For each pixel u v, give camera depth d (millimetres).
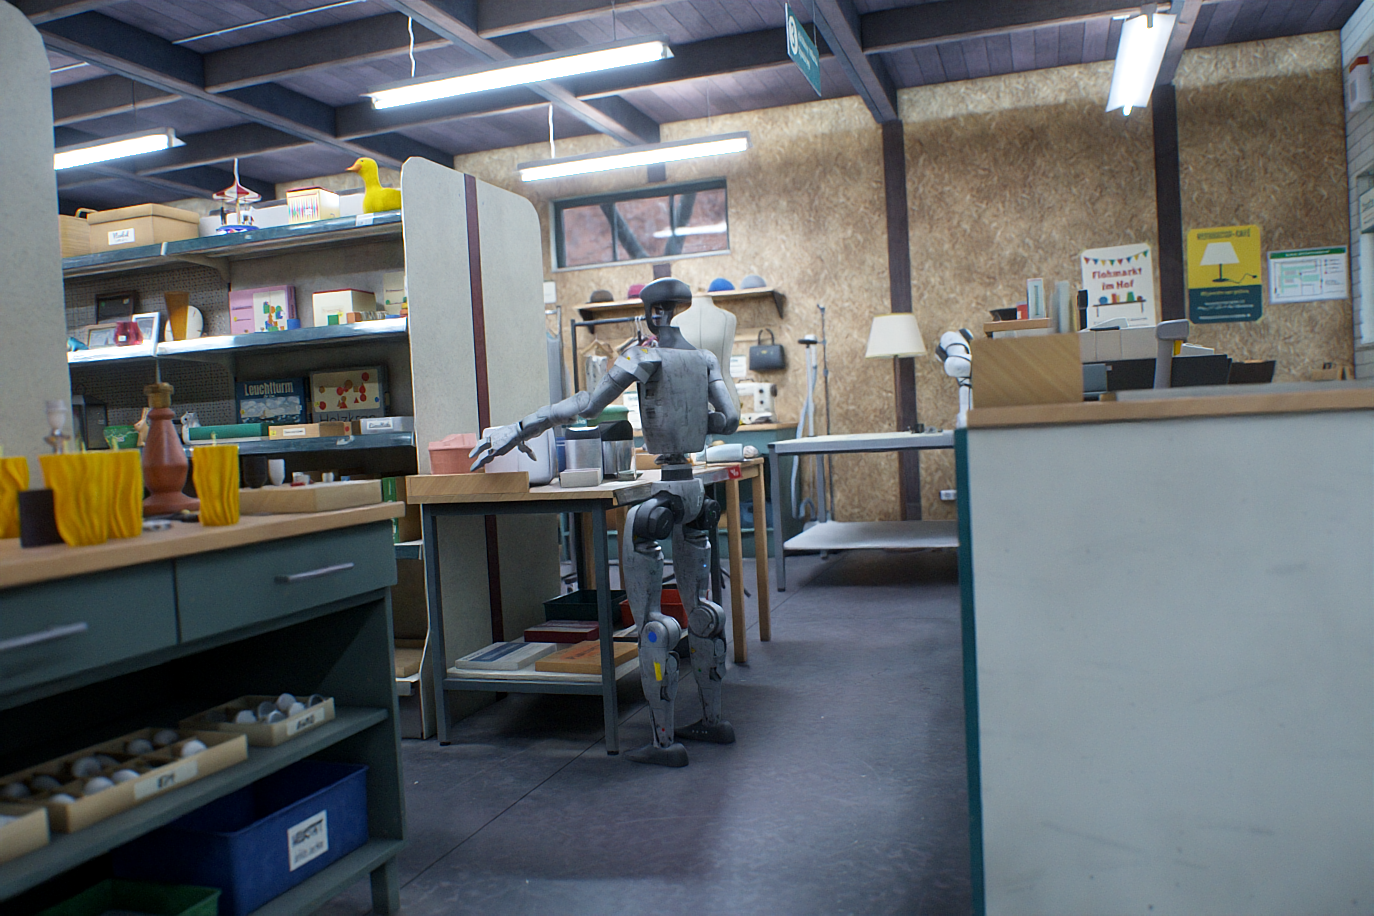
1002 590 1676
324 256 3796
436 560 3170
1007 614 1675
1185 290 6670
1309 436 1524
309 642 2125
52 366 2063
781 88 7014
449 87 5108
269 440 3471
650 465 4090
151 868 1815
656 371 2871
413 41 5341
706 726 3096
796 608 5163
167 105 6596
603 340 7936
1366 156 5953
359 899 2138
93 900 1770
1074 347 1654
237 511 1713
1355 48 6040
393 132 7494
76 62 5752
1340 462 1513
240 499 1922
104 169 7208
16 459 1650
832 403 7433
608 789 2726
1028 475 1653
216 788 1638
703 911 2012
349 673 2099
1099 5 5375
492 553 3689
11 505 1648
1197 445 1573
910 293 7212
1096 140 6784
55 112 6130
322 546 1857
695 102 7226
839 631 4559
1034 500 1652
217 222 3940
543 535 4065
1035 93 6885
